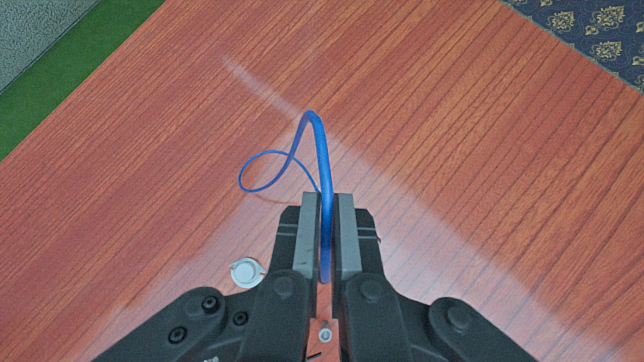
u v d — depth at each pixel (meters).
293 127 0.483
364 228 0.095
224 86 0.498
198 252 0.452
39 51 1.481
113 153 0.482
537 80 0.490
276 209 0.461
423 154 0.471
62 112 0.496
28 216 0.466
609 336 0.420
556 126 0.475
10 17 1.310
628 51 0.447
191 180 0.471
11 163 0.482
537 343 0.420
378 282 0.071
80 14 1.519
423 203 0.458
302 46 0.509
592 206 0.452
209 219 0.460
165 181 0.472
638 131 0.471
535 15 0.495
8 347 0.433
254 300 0.066
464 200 0.458
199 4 0.527
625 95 0.482
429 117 0.482
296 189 0.466
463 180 0.463
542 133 0.474
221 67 0.505
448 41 0.505
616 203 0.452
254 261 0.439
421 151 0.472
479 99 0.486
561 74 0.491
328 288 0.439
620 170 0.461
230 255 0.450
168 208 0.464
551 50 0.498
